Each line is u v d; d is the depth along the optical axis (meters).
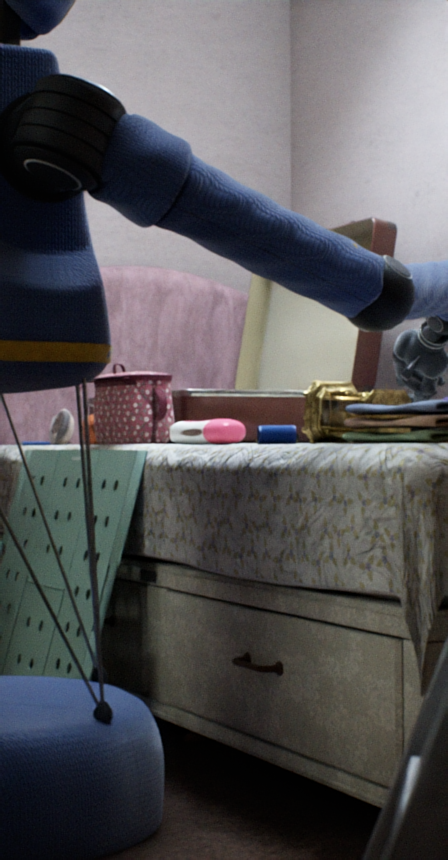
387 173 3.652
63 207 2.075
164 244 3.913
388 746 2.002
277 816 2.164
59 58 3.785
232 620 2.429
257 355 3.787
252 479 2.303
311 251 2.119
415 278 2.290
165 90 3.924
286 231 2.095
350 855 1.956
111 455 2.837
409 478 1.921
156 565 2.723
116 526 2.714
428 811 0.864
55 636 2.828
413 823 0.865
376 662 2.030
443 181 3.435
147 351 3.801
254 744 2.365
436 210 3.460
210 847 1.999
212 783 2.378
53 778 1.906
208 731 2.517
